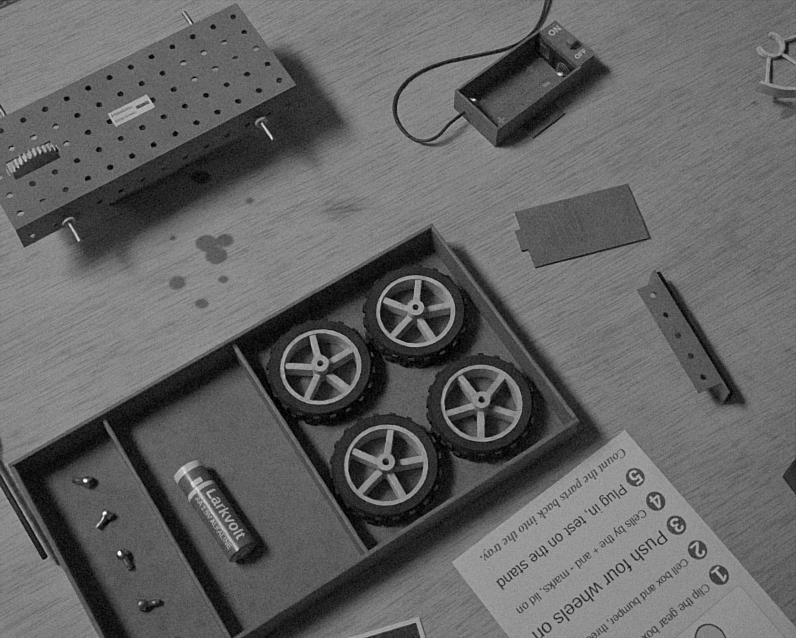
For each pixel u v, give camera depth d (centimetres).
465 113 75.7
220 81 72.1
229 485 65.4
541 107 76.1
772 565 64.5
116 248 71.7
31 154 68.8
